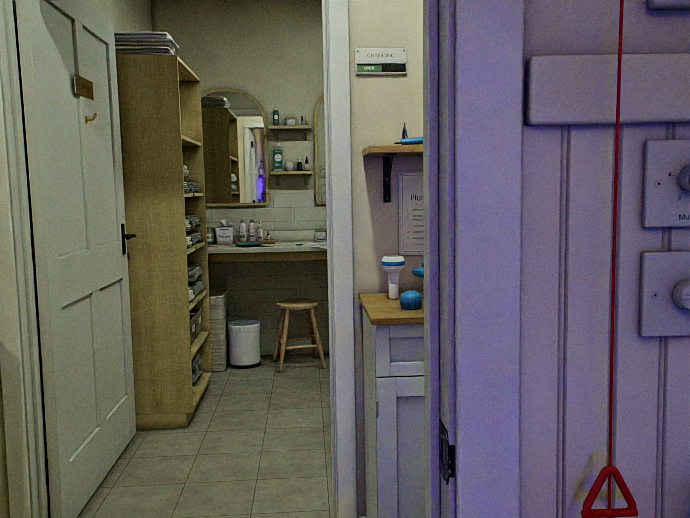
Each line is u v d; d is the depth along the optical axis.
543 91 0.637
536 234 0.663
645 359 0.684
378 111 2.199
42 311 2.323
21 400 2.212
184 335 3.442
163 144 3.336
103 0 3.548
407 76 2.193
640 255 0.672
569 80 0.637
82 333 2.684
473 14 0.631
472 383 0.669
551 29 0.651
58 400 2.382
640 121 0.647
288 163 4.751
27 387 2.234
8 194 2.143
